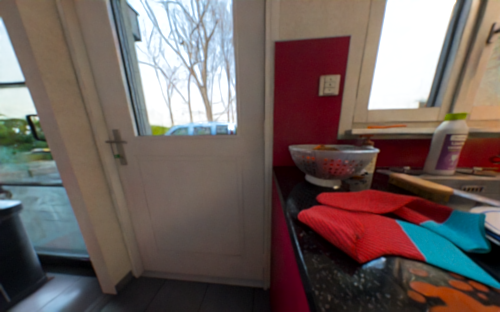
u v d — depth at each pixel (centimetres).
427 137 49.2
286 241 21.9
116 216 71.3
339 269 12.1
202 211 69.4
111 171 65.4
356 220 17.8
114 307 65.7
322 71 46.8
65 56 52.7
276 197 38.2
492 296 9.9
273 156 55.5
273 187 49.1
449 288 10.4
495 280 11.0
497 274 11.5
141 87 82.6
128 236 73.8
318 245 14.8
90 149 60.4
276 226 37.9
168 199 69.6
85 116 58.7
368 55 48.8
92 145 61.1
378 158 51.9
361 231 15.9
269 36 45.4
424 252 13.3
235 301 67.6
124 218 71.6
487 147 47.6
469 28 44.5
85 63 55.7
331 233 14.4
